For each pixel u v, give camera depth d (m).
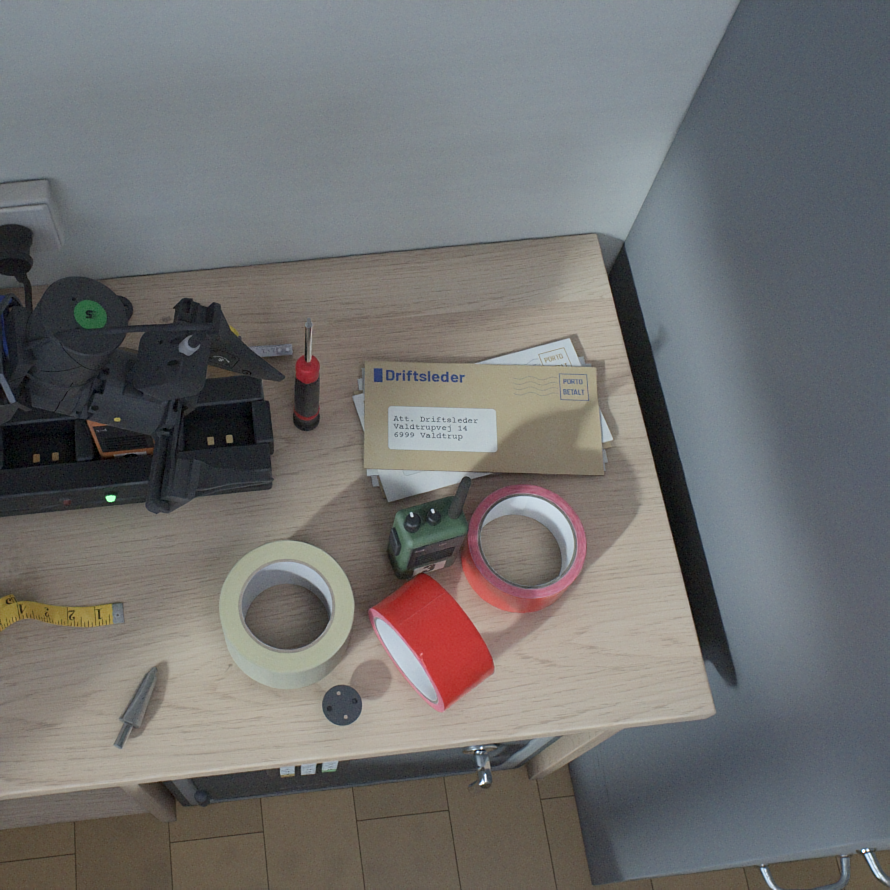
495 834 1.773
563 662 1.108
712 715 1.201
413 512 1.049
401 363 1.225
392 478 1.175
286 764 1.080
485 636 1.118
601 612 1.128
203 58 0.980
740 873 1.752
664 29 1.011
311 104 1.050
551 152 1.158
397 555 1.084
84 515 1.166
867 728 0.891
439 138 1.117
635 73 1.061
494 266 1.284
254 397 1.158
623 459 1.192
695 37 1.025
